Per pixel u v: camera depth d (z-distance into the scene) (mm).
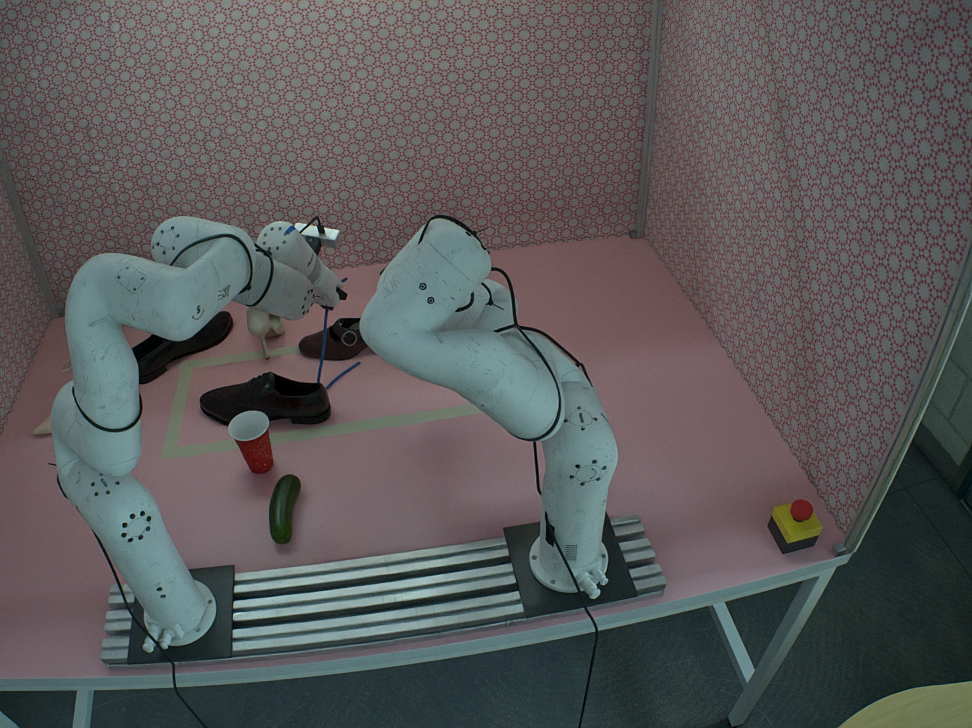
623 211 1987
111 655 996
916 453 2395
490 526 1259
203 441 1433
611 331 1690
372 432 1448
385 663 1105
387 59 1604
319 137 1694
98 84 1476
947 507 2187
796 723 1664
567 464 922
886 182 959
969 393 2107
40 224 1654
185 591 994
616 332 1687
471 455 1393
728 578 1152
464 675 1842
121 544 859
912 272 936
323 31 1531
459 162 1808
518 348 923
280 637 1048
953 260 843
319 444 1424
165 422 1479
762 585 1162
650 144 1848
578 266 1916
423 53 1612
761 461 1355
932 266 889
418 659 1113
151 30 1431
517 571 1129
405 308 812
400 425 1462
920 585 1958
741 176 1410
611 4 1608
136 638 1018
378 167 1775
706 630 1917
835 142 1068
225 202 1747
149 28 1427
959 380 2150
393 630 1054
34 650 1027
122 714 1699
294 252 1150
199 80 1536
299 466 1378
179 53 1483
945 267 862
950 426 2223
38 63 1400
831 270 1149
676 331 1685
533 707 1763
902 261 956
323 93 1626
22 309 1625
